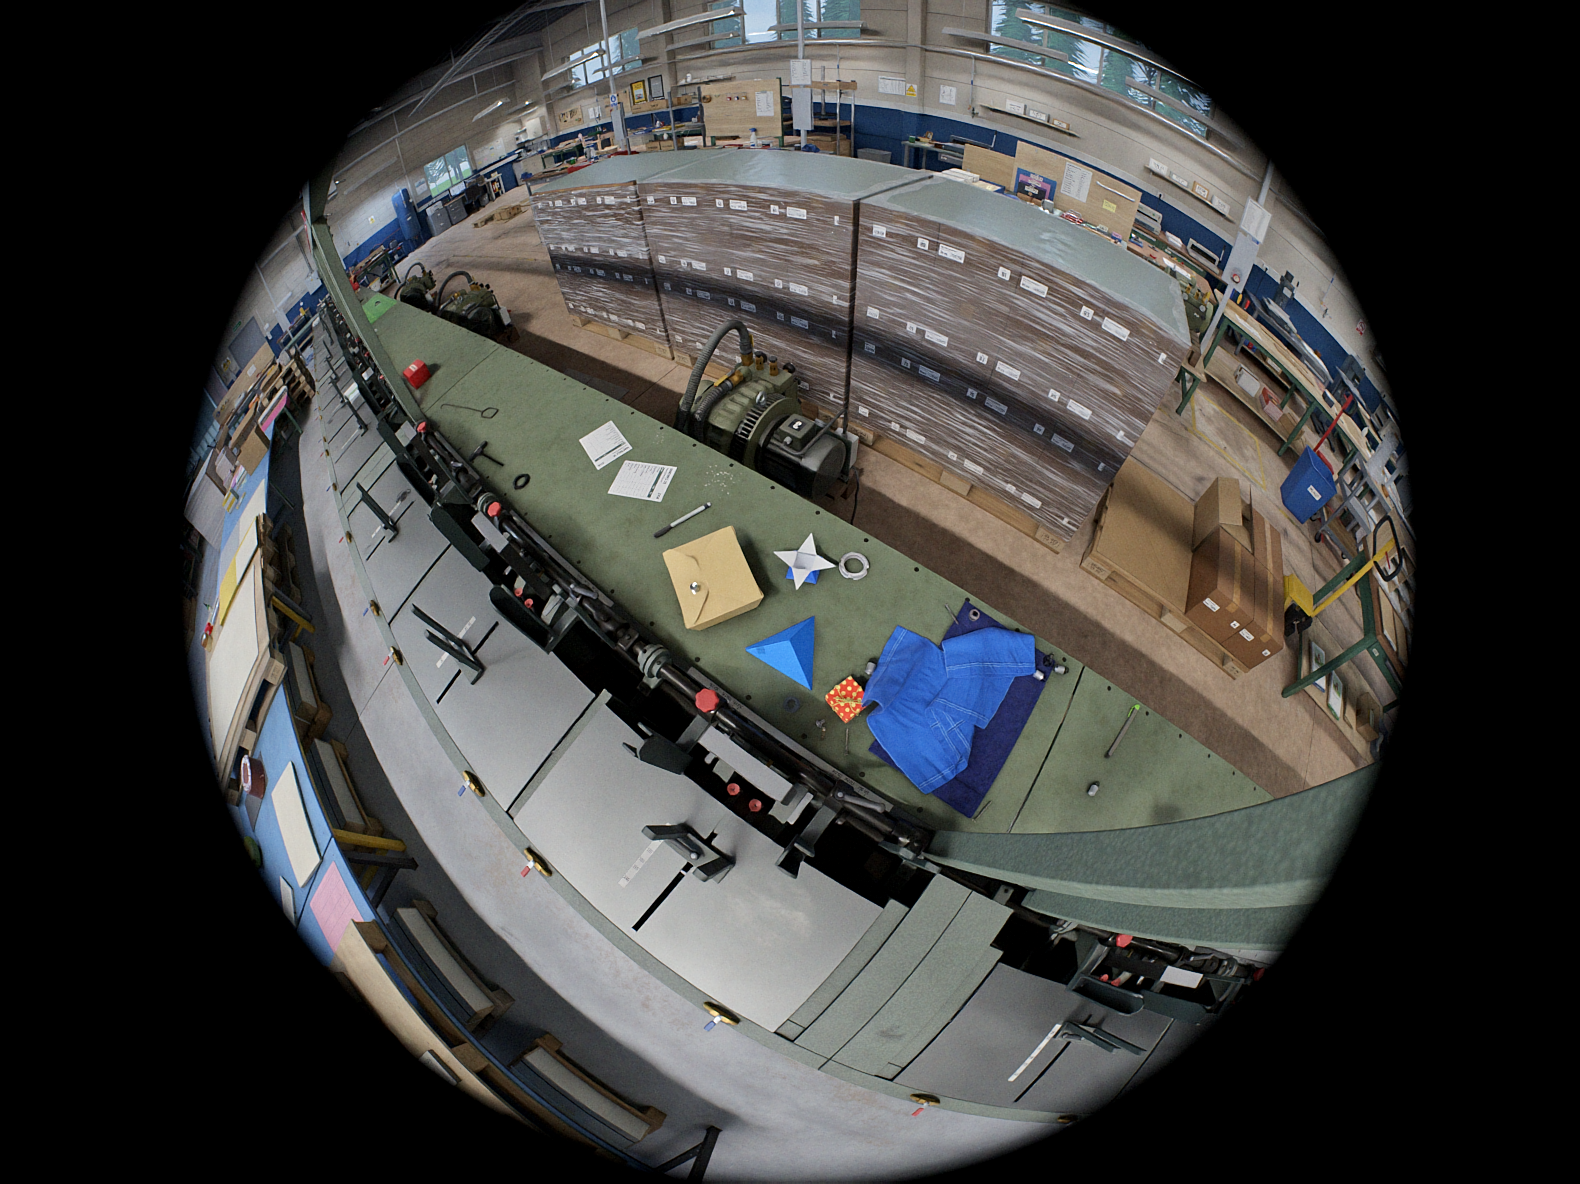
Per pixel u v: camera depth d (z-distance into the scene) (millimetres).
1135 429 1297
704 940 614
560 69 2929
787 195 1425
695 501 1062
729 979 574
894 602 928
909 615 914
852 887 1008
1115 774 721
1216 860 115
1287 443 2304
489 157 6882
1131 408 1252
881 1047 485
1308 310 2215
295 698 1353
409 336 1786
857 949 609
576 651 1109
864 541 999
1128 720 767
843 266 1581
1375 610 790
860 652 880
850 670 863
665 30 2362
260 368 3299
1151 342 1036
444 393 1395
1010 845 377
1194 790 667
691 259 1955
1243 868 93
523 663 872
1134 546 1849
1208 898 109
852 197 1326
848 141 4791
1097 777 724
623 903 643
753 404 1747
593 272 2451
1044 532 1964
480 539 1371
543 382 1341
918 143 4070
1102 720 780
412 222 6112
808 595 941
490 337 2990
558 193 1961
